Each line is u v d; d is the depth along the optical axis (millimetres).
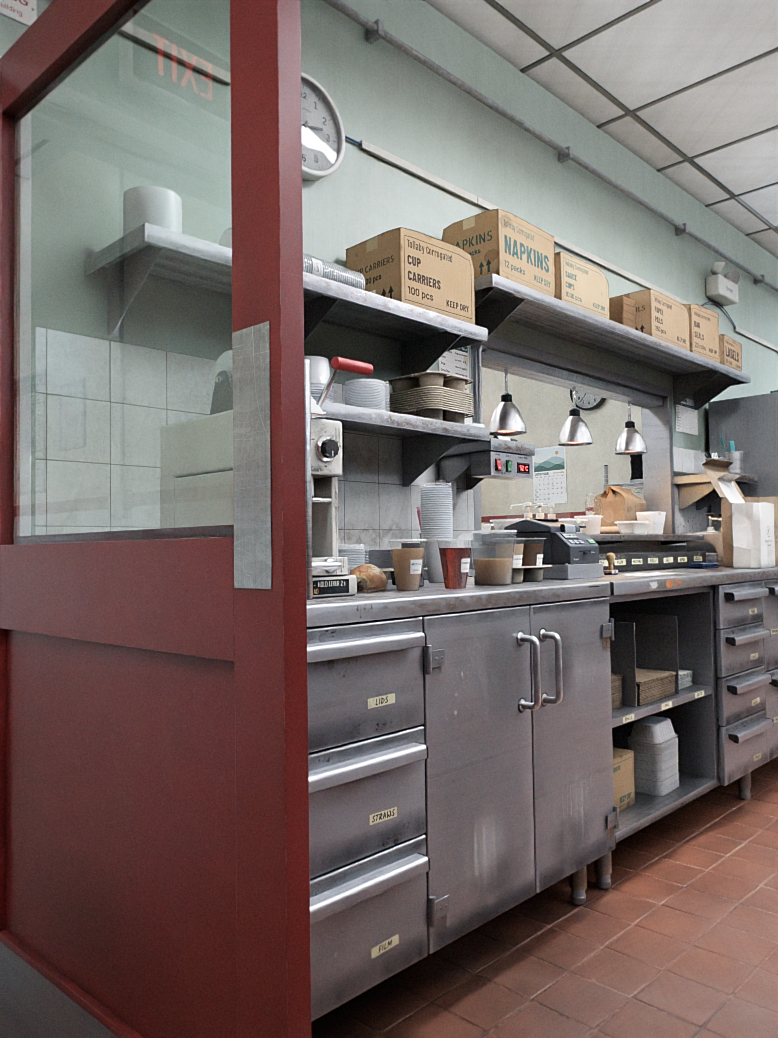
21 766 1550
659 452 4119
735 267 4827
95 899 1338
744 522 3214
